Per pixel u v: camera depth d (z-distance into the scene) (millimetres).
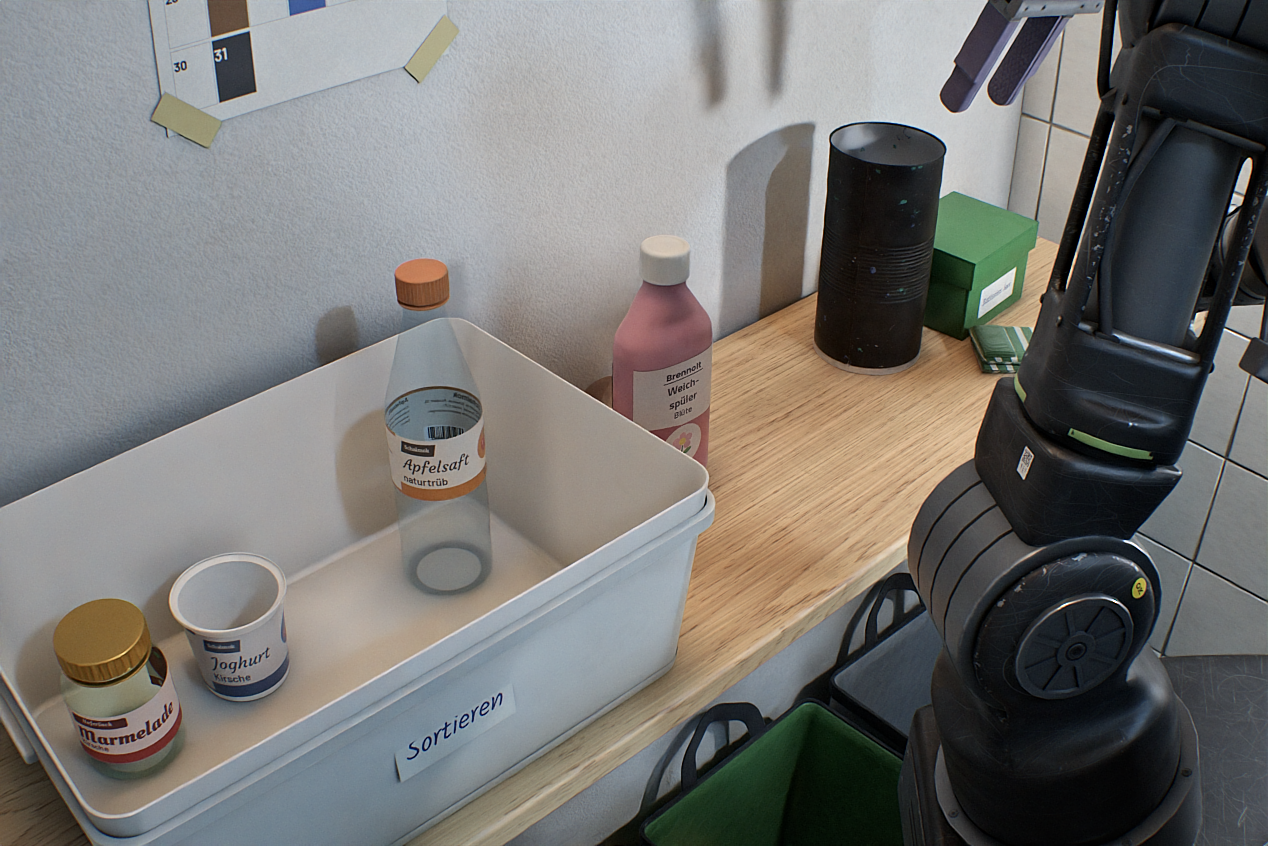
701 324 908
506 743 724
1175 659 809
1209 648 1485
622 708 798
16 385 717
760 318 1223
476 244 935
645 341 886
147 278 754
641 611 758
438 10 823
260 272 812
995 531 592
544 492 894
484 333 890
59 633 698
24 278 694
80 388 750
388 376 892
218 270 789
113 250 729
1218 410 1364
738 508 971
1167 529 1476
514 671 693
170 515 803
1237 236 528
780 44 1080
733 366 1142
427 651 629
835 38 1129
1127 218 542
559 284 1013
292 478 863
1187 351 546
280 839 617
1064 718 616
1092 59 1323
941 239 1172
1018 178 1460
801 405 1090
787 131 1136
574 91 939
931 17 1221
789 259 1217
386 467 919
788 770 1586
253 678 778
